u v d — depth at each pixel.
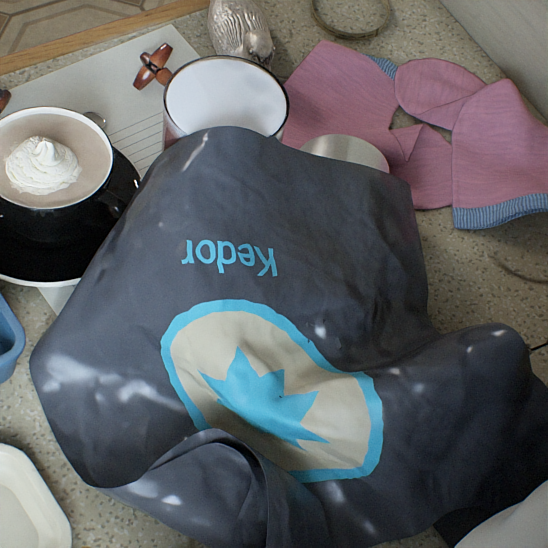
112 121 0.872
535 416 0.708
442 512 0.704
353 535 0.710
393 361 0.720
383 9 0.975
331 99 0.907
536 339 0.809
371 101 0.911
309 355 0.709
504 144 0.894
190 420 0.736
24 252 0.788
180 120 0.741
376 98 0.914
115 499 0.681
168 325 0.692
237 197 0.712
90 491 0.709
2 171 0.765
